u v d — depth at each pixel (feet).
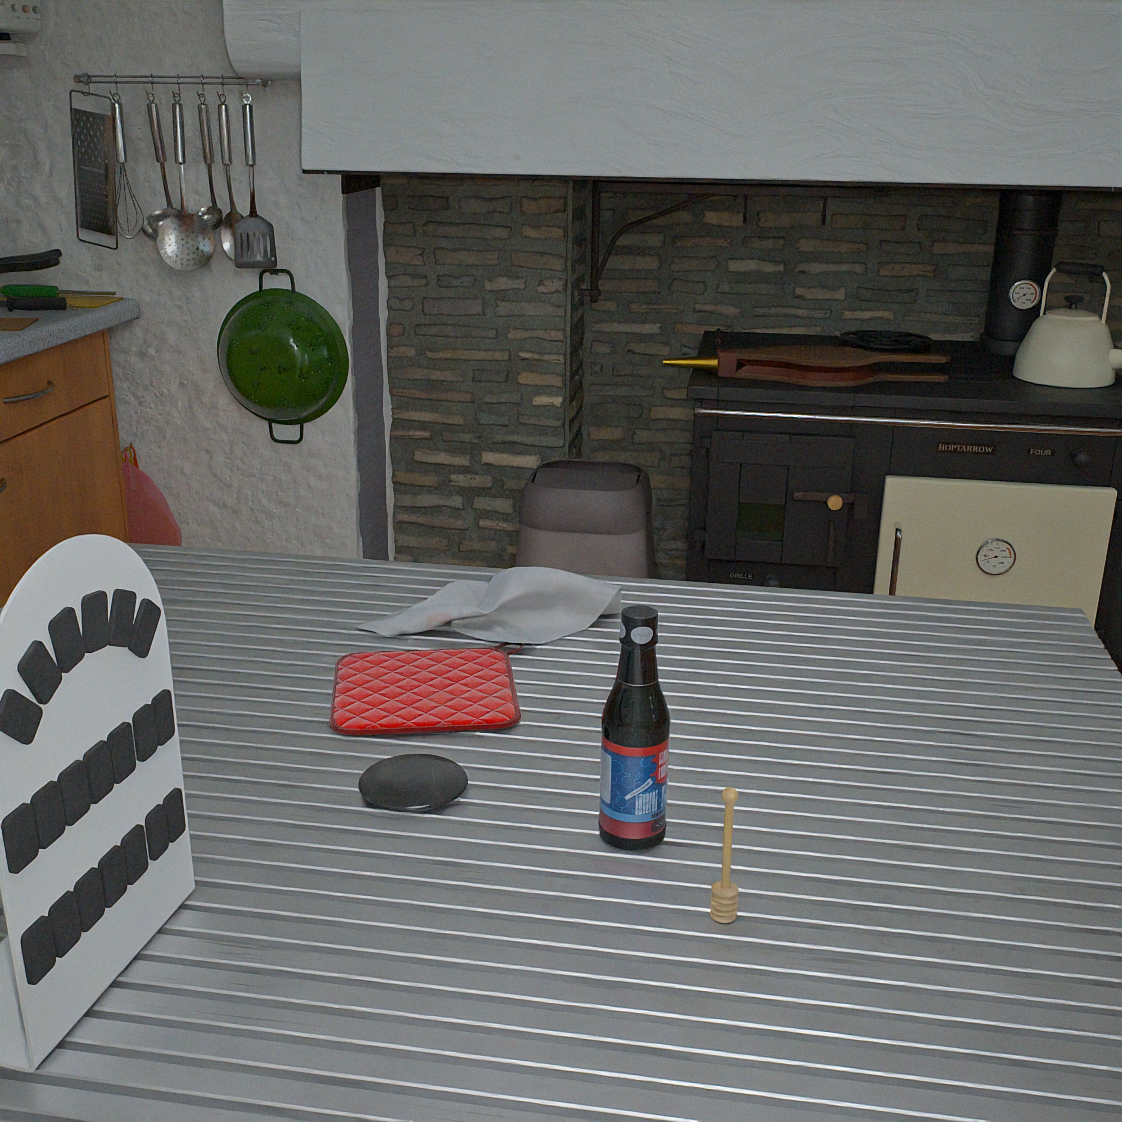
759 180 7.165
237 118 8.259
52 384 7.840
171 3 8.081
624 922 3.116
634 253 9.833
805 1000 2.855
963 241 9.422
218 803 3.616
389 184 9.042
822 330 9.801
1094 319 7.932
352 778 3.758
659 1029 2.759
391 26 7.275
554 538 8.441
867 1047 2.746
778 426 7.935
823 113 7.034
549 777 3.777
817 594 5.203
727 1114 2.530
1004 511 7.796
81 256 8.753
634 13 7.049
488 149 7.348
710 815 3.586
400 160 7.439
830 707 4.244
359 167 7.485
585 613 4.835
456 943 3.031
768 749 3.955
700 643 4.721
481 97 7.307
